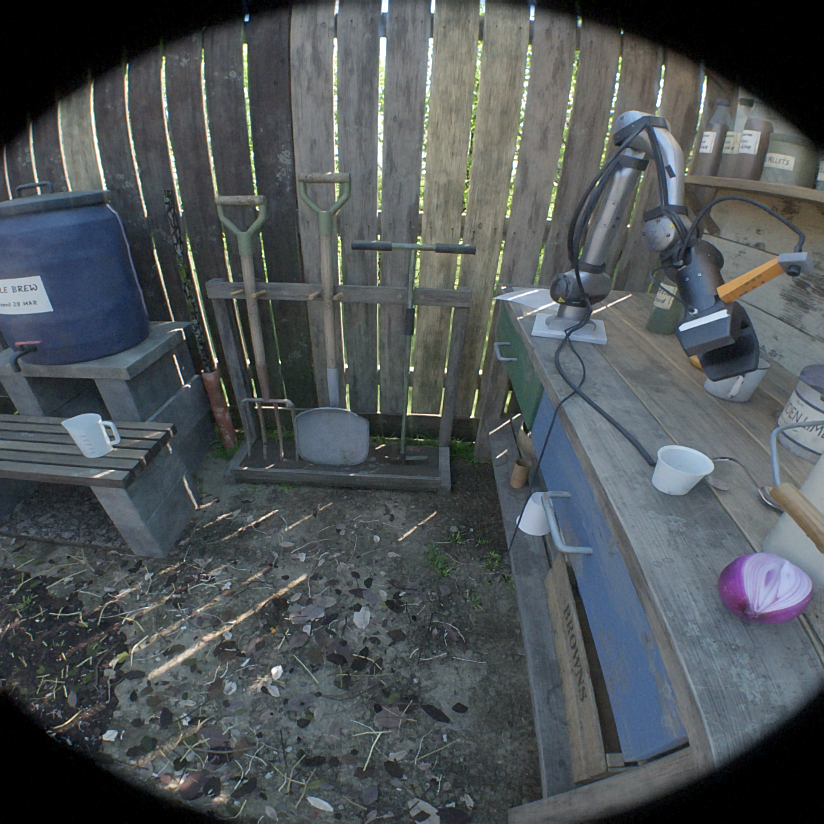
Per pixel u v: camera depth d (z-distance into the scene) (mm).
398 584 1244
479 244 1353
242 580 1232
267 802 729
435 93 1077
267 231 1351
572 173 1198
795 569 334
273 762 809
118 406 1263
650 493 489
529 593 954
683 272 642
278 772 790
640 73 997
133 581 1191
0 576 1154
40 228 927
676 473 463
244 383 1601
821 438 526
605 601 464
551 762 640
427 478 1537
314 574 1265
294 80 1062
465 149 1172
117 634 1045
